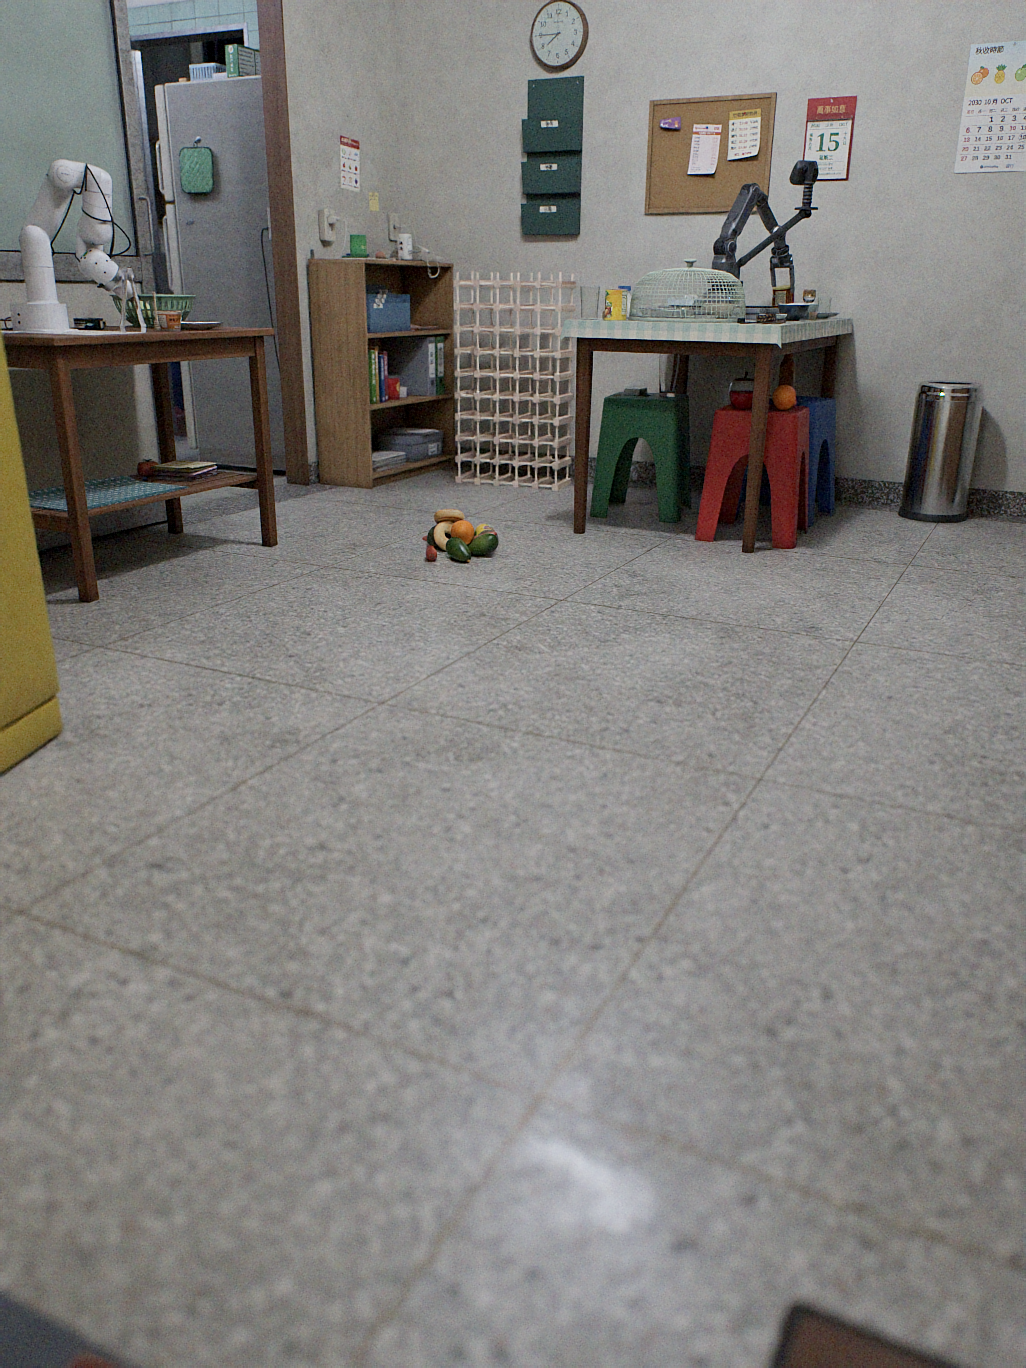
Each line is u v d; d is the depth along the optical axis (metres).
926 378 4.432
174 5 5.439
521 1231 1.050
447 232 5.163
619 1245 1.036
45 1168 1.118
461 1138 1.164
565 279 4.978
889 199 4.294
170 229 5.007
